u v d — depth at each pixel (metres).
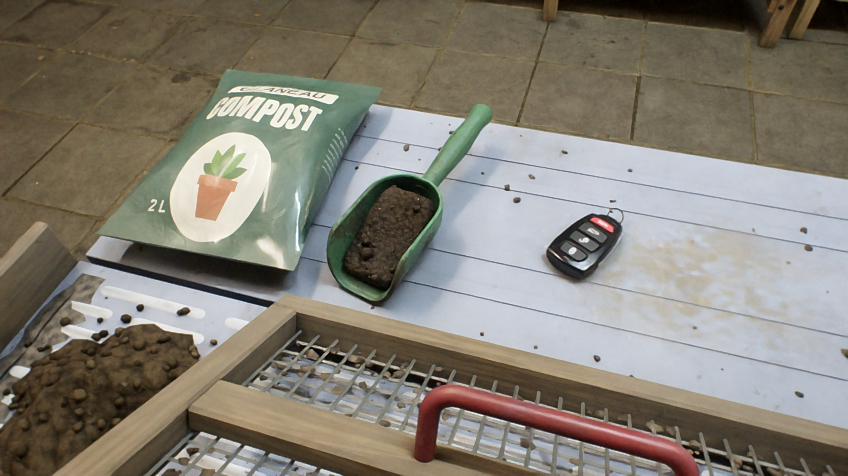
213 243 0.442
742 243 0.456
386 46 2.191
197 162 0.474
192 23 2.355
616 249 0.457
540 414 0.246
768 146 1.760
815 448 0.326
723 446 0.340
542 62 2.087
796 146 1.756
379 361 0.386
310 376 0.397
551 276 0.443
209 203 0.451
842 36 2.118
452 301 0.431
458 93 1.987
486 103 1.946
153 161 1.825
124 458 0.250
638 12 2.276
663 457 0.235
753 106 1.886
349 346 0.389
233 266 0.461
